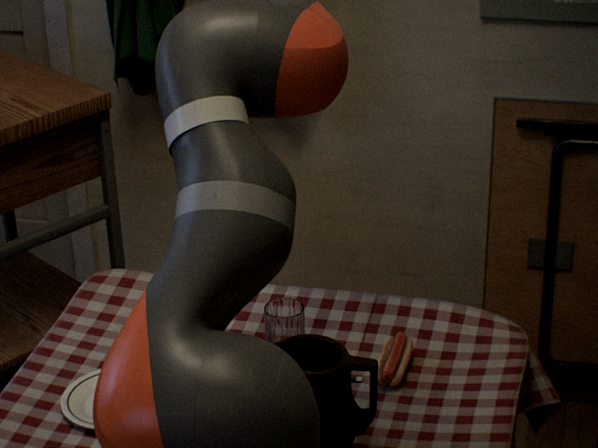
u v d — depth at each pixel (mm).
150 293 1392
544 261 3154
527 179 3146
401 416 1982
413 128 3237
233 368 1323
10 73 2708
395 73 3185
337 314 2249
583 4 2959
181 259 1390
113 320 2277
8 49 3562
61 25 3363
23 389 2081
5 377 3011
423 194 3311
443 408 1990
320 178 3372
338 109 3270
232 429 1305
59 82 2641
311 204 3414
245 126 1452
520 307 3224
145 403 1327
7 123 2453
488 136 3191
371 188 3344
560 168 3117
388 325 2211
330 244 3452
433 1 3075
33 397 2065
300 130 3326
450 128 3209
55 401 2060
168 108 1472
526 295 3213
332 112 3279
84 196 3582
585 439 3094
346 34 3174
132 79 3318
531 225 3169
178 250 1400
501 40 3071
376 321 2223
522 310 3225
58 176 2598
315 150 3340
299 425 1333
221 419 1305
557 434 3119
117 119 3460
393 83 3198
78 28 3369
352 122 3276
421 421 1966
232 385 1312
